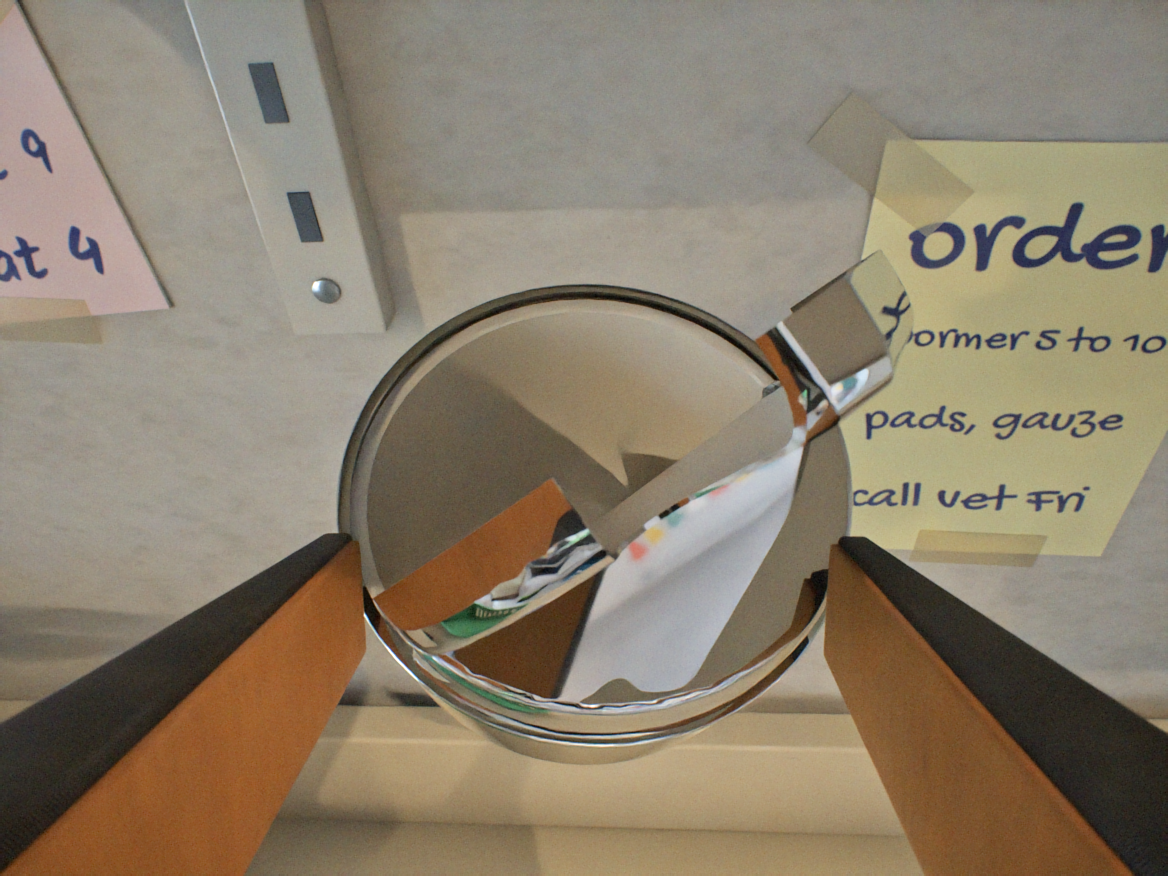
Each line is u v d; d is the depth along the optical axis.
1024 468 0.281
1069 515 0.293
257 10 0.195
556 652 0.105
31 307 0.265
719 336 0.146
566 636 0.106
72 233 0.248
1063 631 0.334
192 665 0.071
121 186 0.240
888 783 0.085
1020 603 0.325
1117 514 0.291
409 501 0.151
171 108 0.225
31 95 0.223
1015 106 0.212
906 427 0.274
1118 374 0.256
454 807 0.391
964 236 0.232
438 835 0.398
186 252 0.252
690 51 0.208
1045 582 0.317
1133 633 0.332
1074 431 0.271
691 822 0.386
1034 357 0.254
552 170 0.229
